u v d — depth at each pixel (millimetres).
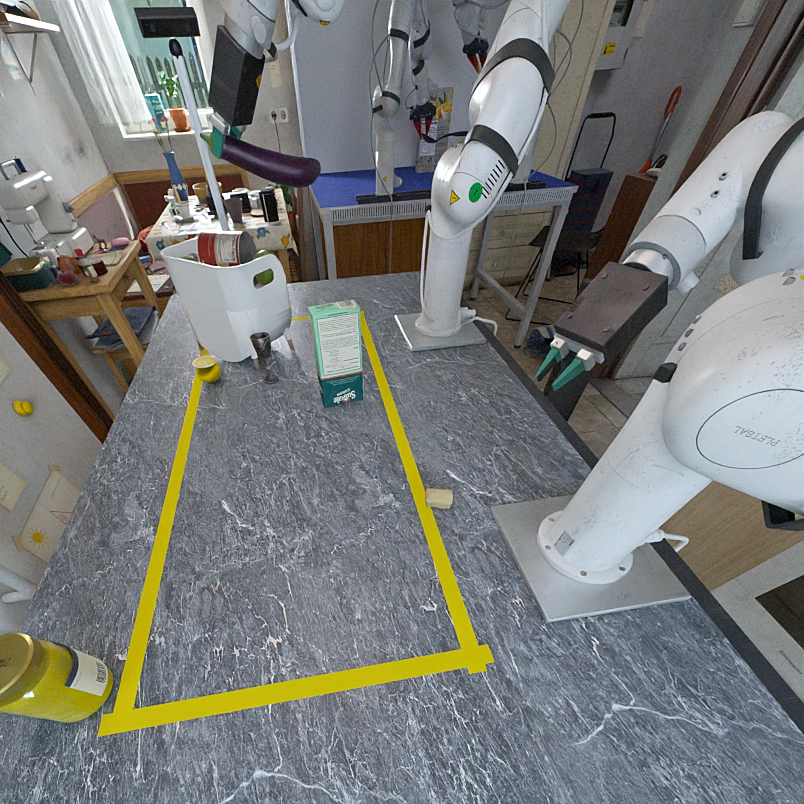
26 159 1657
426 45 1482
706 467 238
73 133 2099
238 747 361
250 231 1802
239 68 518
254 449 647
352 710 378
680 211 359
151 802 336
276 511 554
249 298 705
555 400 1878
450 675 397
